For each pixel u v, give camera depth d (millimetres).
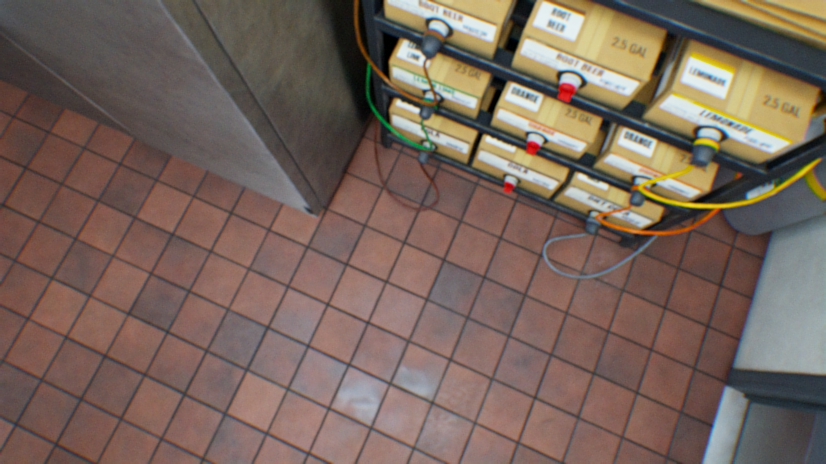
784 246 1835
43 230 1931
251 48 918
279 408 1800
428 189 1975
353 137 1787
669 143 1157
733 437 1776
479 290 1892
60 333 1853
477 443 1774
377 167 1951
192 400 1802
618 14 1050
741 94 1012
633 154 1324
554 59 1080
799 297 1649
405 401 1803
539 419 1792
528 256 1916
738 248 1930
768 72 1023
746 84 1017
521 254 1918
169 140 1583
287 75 1099
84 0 772
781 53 834
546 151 1458
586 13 1050
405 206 1947
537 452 1769
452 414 1794
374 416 1792
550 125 1340
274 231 1937
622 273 1904
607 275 1902
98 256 1911
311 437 1777
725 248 1926
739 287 1894
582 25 1044
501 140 1499
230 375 1820
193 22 744
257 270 1901
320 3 1108
